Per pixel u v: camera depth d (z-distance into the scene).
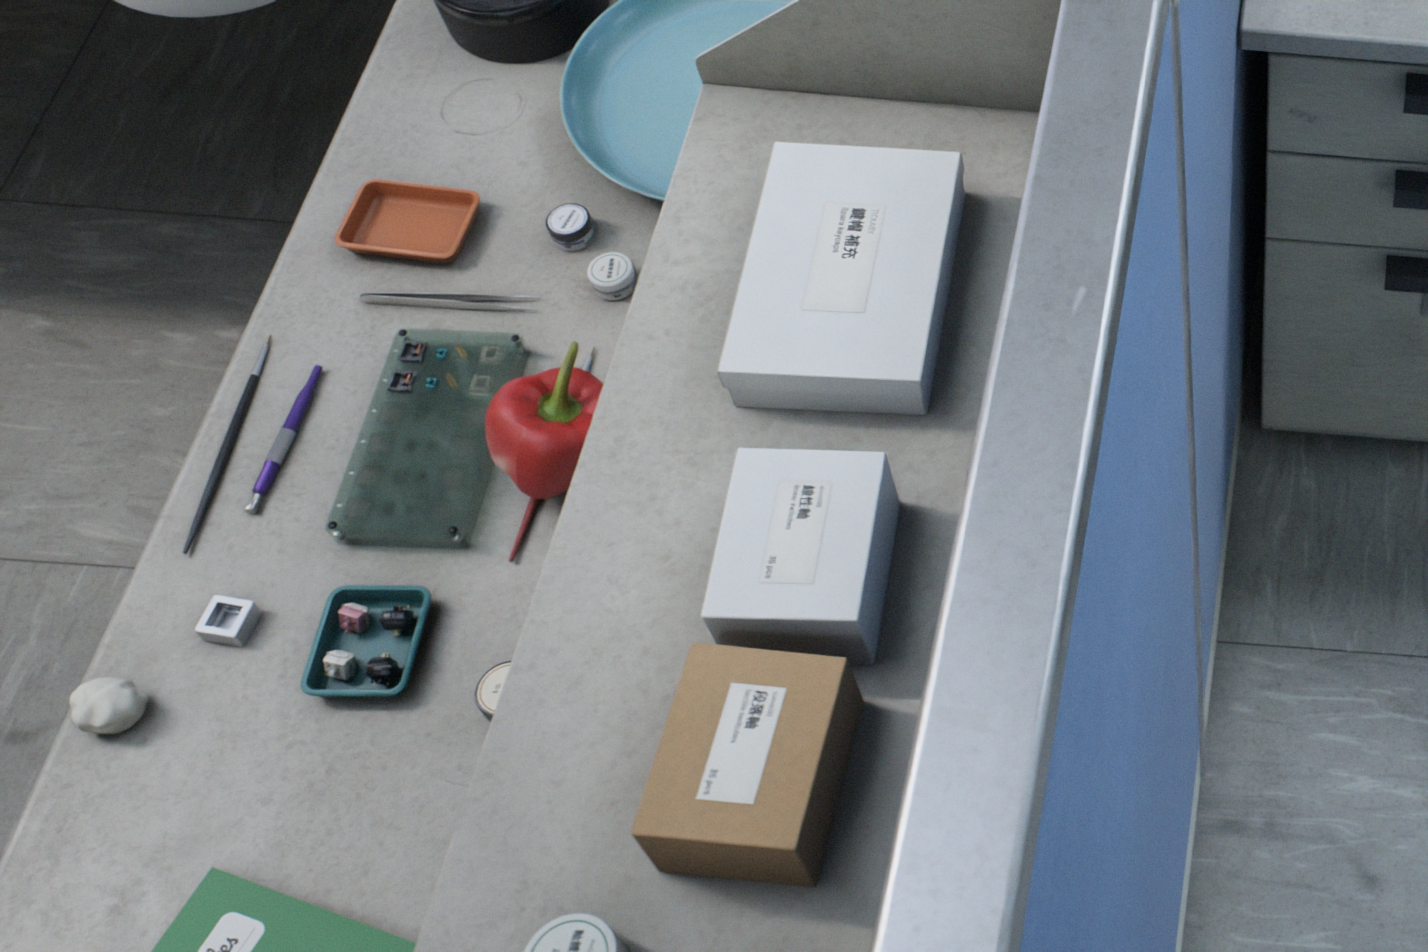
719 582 0.908
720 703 0.876
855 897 0.882
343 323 1.376
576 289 1.405
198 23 2.459
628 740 0.915
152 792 1.188
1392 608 2.126
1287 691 2.065
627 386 1.019
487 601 1.269
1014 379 0.850
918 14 1.076
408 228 1.422
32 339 2.196
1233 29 1.556
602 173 1.426
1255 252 2.246
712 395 1.020
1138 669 1.168
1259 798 1.998
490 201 1.442
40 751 1.943
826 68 1.118
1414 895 1.954
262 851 1.173
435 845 1.181
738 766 0.860
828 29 1.090
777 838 0.844
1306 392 2.117
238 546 1.279
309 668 1.220
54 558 2.055
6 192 2.301
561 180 1.457
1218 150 1.493
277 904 1.150
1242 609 2.113
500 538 1.294
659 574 0.962
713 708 0.874
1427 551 2.168
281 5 2.484
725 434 1.007
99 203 2.301
